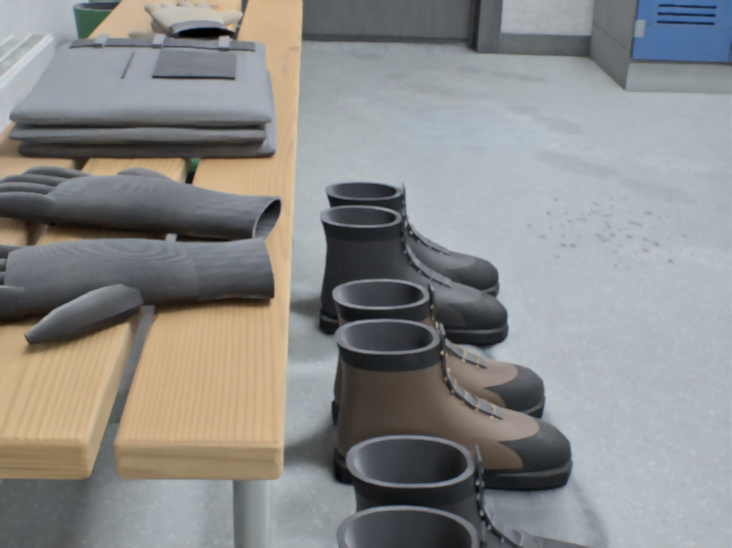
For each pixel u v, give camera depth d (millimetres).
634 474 1401
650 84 3299
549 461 1352
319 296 1866
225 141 1100
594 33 3664
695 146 2786
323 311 1738
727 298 1920
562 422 1514
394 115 2948
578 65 3607
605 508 1331
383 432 1323
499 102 3118
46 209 904
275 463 636
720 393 1604
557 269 2012
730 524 1308
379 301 1474
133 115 1080
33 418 645
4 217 913
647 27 3208
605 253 2093
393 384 1297
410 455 1113
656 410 1553
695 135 2882
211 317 778
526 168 2563
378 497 1041
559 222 2239
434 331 1333
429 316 1431
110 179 942
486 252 2076
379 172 2495
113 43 1334
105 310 740
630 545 1265
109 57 1275
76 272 766
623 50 3324
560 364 1671
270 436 637
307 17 3752
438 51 3708
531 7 3671
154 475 636
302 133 2760
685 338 1768
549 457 1350
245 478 640
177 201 903
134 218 890
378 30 3782
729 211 2341
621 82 3342
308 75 3334
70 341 736
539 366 1663
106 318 741
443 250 1844
